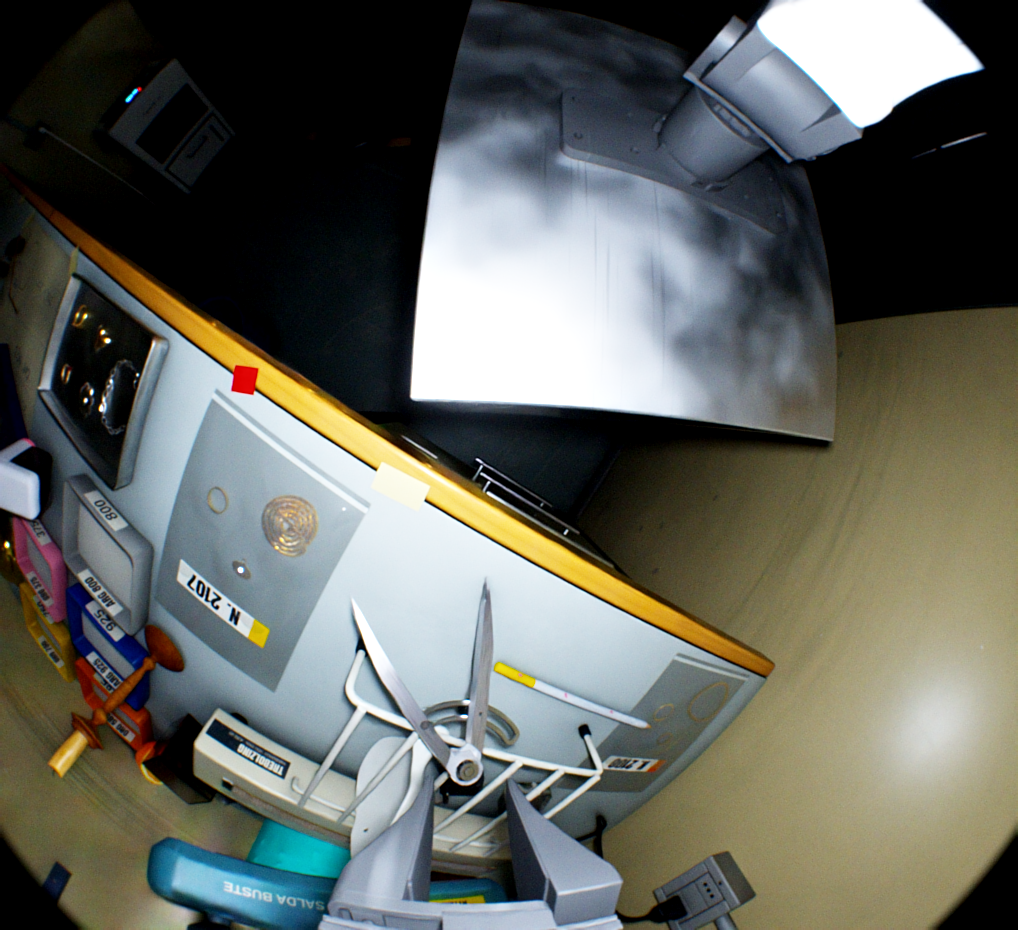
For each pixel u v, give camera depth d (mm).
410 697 181
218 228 844
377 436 221
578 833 336
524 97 154
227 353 193
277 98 588
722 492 615
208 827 204
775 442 537
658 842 281
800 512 423
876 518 291
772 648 355
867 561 282
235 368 196
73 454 171
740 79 67
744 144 115
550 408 988
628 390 197
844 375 421
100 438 174
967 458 170
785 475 484
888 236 438
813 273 203
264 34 285
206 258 861
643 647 276
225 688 232
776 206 179
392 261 989
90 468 178
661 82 158
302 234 919
